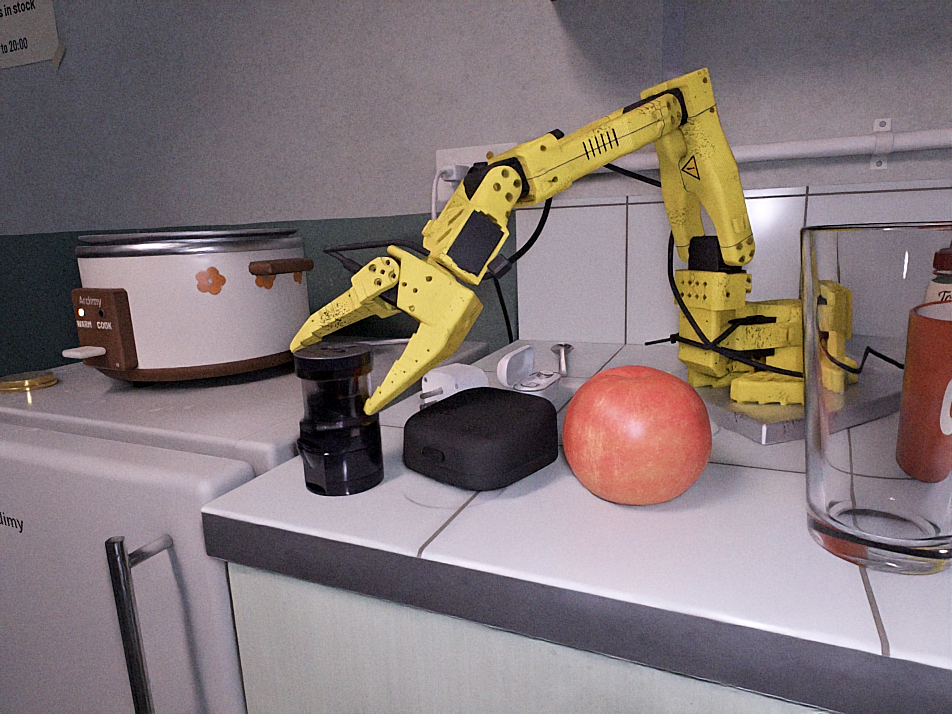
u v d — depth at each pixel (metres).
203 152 1.043
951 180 0.632
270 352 0.682
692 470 0.327
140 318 0.624
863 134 0.664
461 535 0.323
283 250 0.690
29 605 0.541
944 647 0.227
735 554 0.295
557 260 0.818
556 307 0.832
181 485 0.427
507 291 0.869
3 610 0.562
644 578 0.278
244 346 0.659
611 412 0.323
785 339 0.489
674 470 0.320
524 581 0.286
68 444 0.505
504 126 0.822
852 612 0.249
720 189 0.432
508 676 0.313
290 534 0.342
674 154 0.457
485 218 0.362
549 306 0.836
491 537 0.320
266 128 0.980
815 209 0.686
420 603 0.314
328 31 0.900
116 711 0.518
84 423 0.560
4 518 0.527
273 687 0.391
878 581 0.269
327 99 0.924
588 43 0.758
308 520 0.346
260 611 0.381
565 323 0.831
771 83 0.689
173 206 1.096
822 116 0.675
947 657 0.222
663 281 0.768
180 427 0.525
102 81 1.105
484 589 0.296
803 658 0.241
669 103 0.408
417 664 0.337
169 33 1.021
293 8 0.916
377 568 0.321
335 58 0.905
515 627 0.293
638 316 0.790
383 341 0.864
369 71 0.886
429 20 0.835
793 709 0.257
